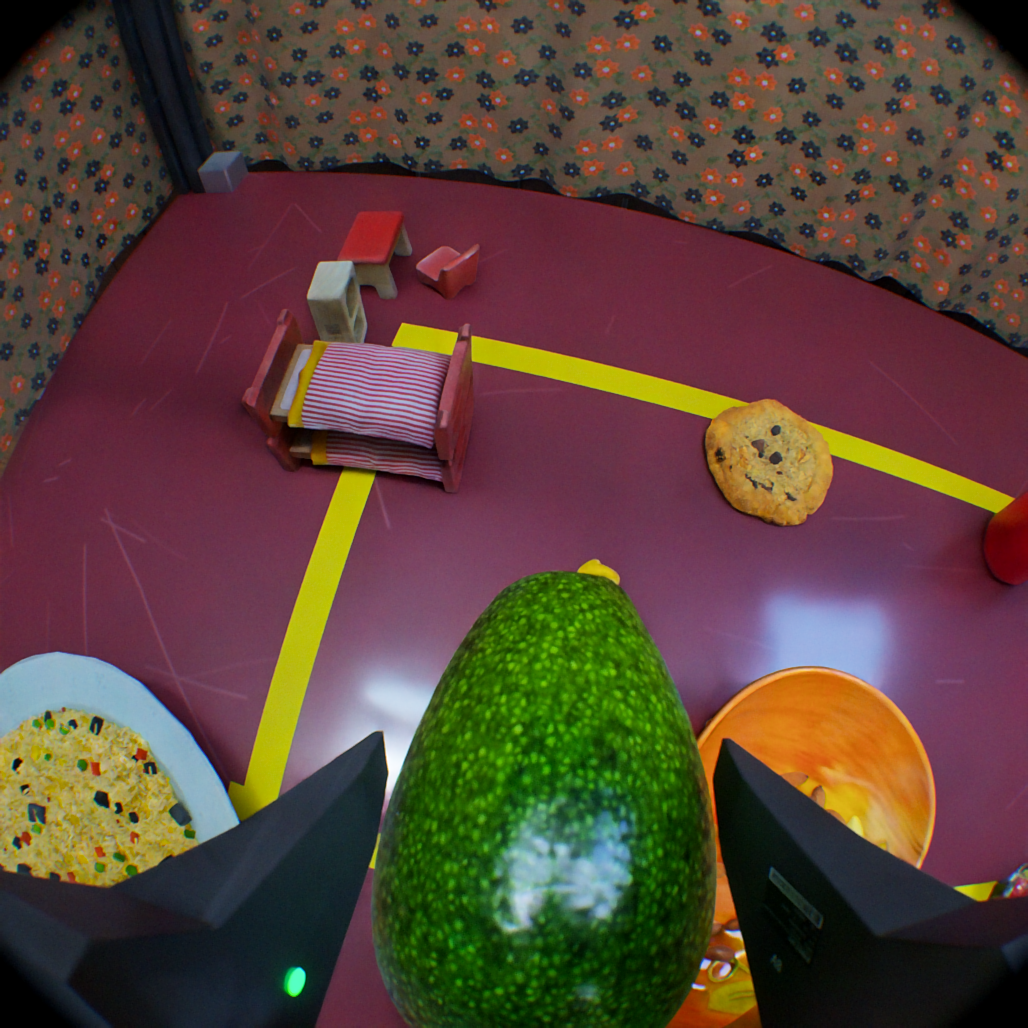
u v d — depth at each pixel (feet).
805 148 1.386
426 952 0.268
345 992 0.927
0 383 1.282
